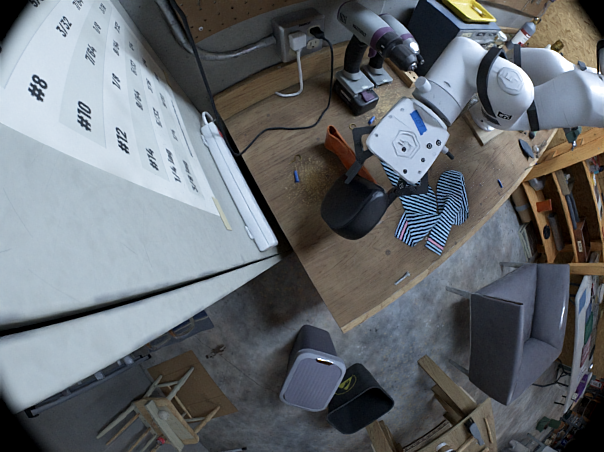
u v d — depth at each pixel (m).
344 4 0.301
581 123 0.109
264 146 0.533
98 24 0.079
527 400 1.141
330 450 1.189
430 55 0.462
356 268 0.498
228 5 0.240
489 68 0.162
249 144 0.514
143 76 0.168
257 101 0.545
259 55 0.417
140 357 1.240
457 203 0.499
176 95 0.301
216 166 0.370
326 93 0.552
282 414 1.246
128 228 0.080
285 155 0.530
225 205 0.293
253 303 1.354
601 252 0.541
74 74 0.056
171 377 1.266
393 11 0.412
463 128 0.545
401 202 0.516
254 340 1.323
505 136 0.547
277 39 0.370
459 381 1.255
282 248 0.744
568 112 0.126
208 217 0.201
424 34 0.425
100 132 0.077
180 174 0.178
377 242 0.505
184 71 0.345
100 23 0.082
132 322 0.058
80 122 0.061
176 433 0.801
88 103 0.069
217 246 0.185
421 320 1.334
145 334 0.061
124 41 0.133
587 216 0.720
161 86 0.227
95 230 0.058
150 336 0.063
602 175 0.487
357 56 0.407
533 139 0.552
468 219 0.512
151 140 0.142
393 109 0.271
